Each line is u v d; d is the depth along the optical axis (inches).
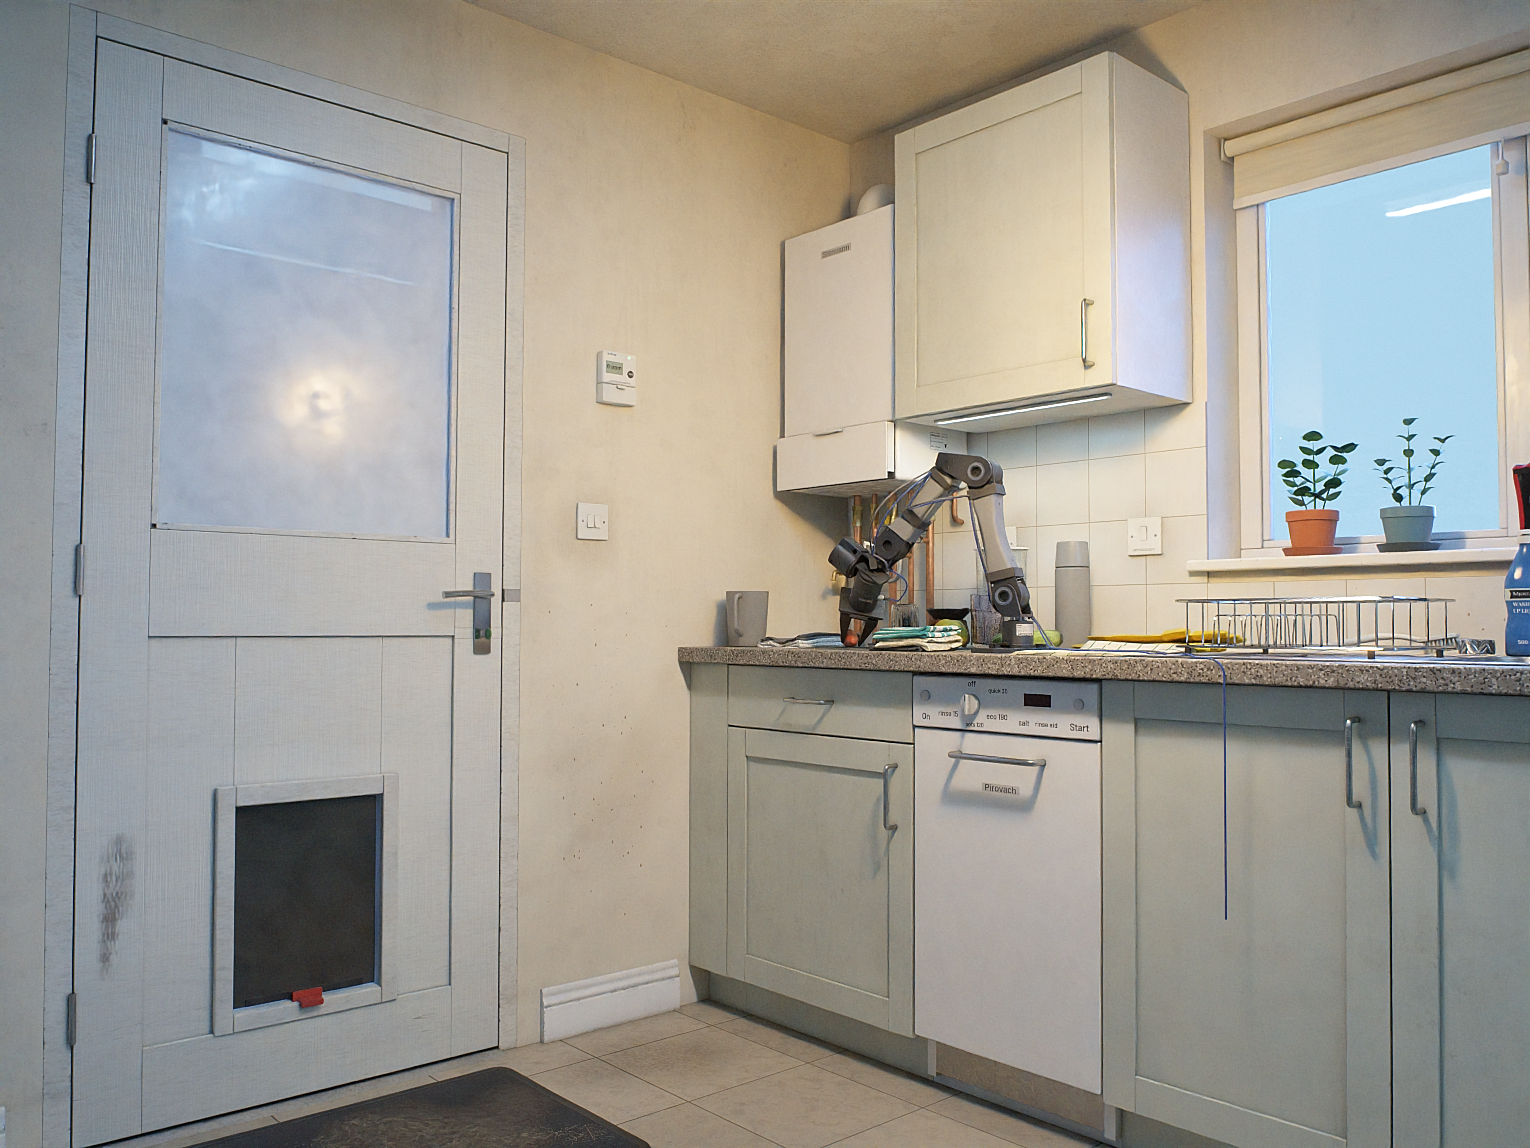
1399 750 70.99
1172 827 82.09
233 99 93.27
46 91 84.67
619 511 116.41
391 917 99.96
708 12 108.60
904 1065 102.40
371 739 99.88
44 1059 83.13
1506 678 65.44
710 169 124.97
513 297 109.29
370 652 100.02
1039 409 109.45
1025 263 104.59
